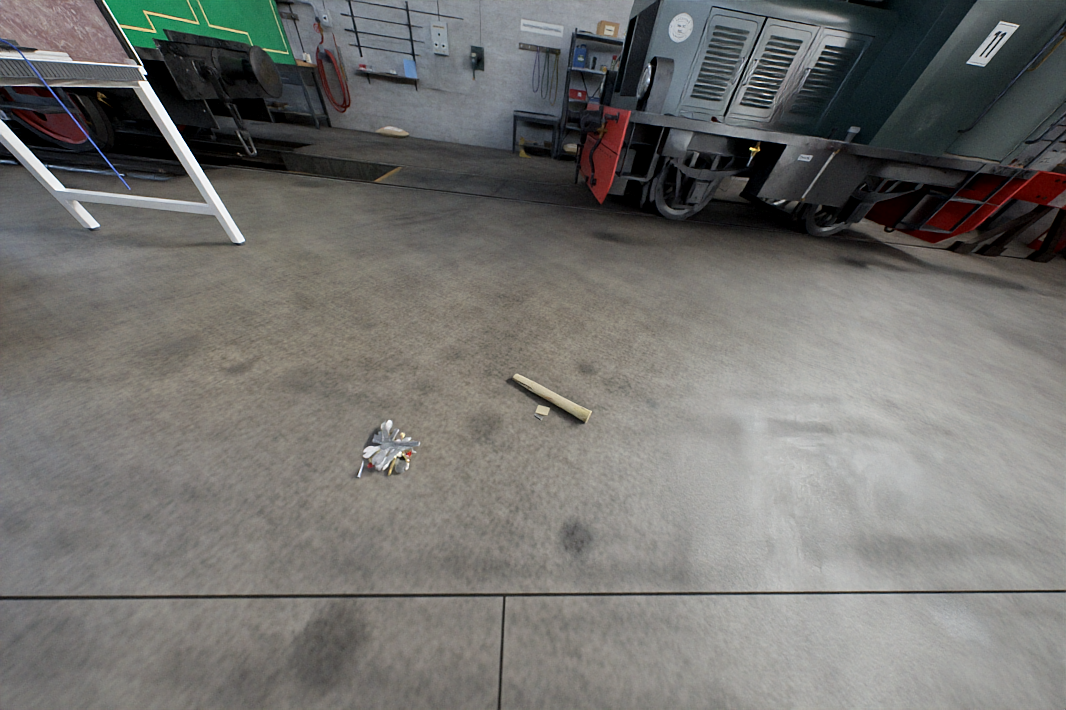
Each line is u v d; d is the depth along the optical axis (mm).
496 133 5514
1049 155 4243
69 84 1053
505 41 4673
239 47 2838
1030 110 2258
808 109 2603
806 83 2482
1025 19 1920
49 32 1171
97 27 1162
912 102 2211
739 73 2432
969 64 2068
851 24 2248
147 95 1269
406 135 5360
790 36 2286
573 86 5064
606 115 2586
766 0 2164
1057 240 3502
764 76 2447
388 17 4476
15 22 1152
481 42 4677
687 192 2857
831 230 3355
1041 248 3623
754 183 2710
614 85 3248
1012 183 2670
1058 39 1990
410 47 4704
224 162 3688
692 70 2415
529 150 5713
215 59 2628
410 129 5452
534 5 4414
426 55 4771
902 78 2206
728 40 2293
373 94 5098
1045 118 2295
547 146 5361
